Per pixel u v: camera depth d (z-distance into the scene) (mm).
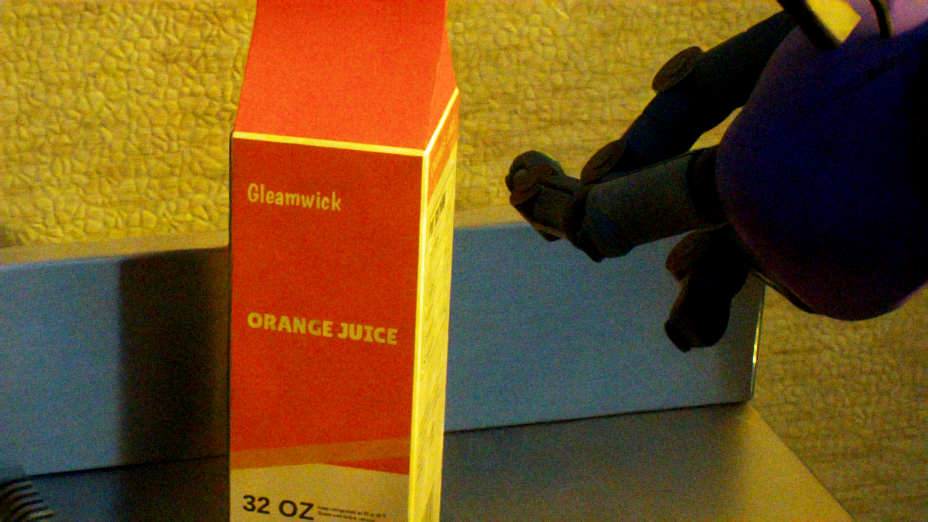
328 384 800
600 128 976
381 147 762
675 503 927
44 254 912
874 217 520
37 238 936
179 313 928
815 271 536
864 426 1069
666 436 980
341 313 788
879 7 519
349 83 774
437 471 869
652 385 994
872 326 1048
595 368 984
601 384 988
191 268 921
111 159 930
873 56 525
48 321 916
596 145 979
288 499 821
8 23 898
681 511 921
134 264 915
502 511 920
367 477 810
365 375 795
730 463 958
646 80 973
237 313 798
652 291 976
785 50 550
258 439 815
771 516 918
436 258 804
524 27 950
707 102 606
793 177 531
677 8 963
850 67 528
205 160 940
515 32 950
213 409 949
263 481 821
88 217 938
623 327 979
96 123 923
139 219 943
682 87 606
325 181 771
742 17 972
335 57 778
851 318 553
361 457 807
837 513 921
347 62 777
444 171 802
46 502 866
